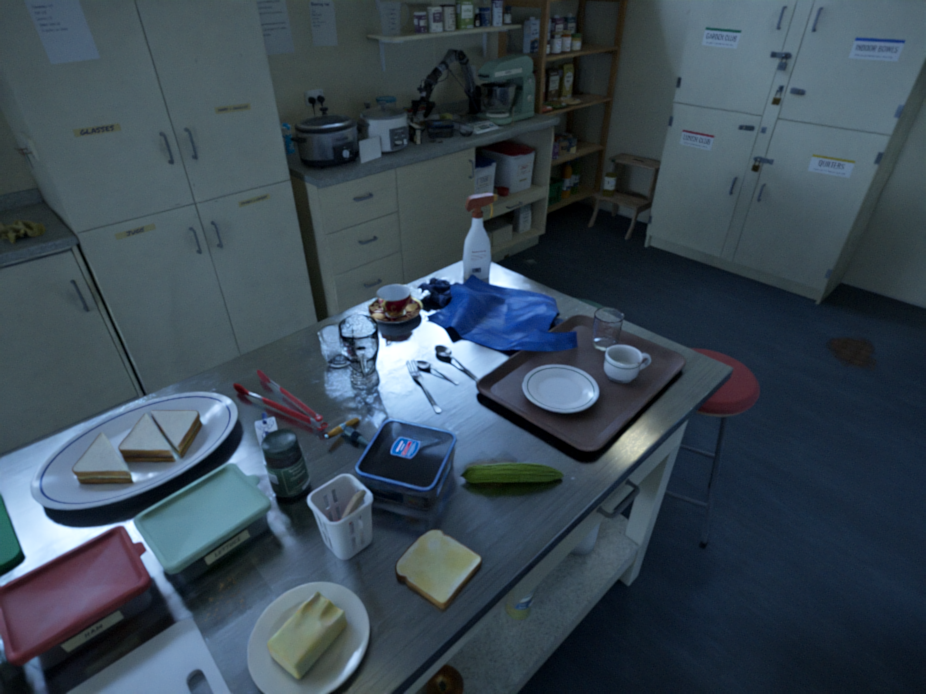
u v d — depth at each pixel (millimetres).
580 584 1581
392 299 1554
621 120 4223
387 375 1315
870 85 2726
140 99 1975
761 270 3481
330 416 1196
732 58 3114
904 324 3150
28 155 2087
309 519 973
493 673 1384
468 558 894
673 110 3471
